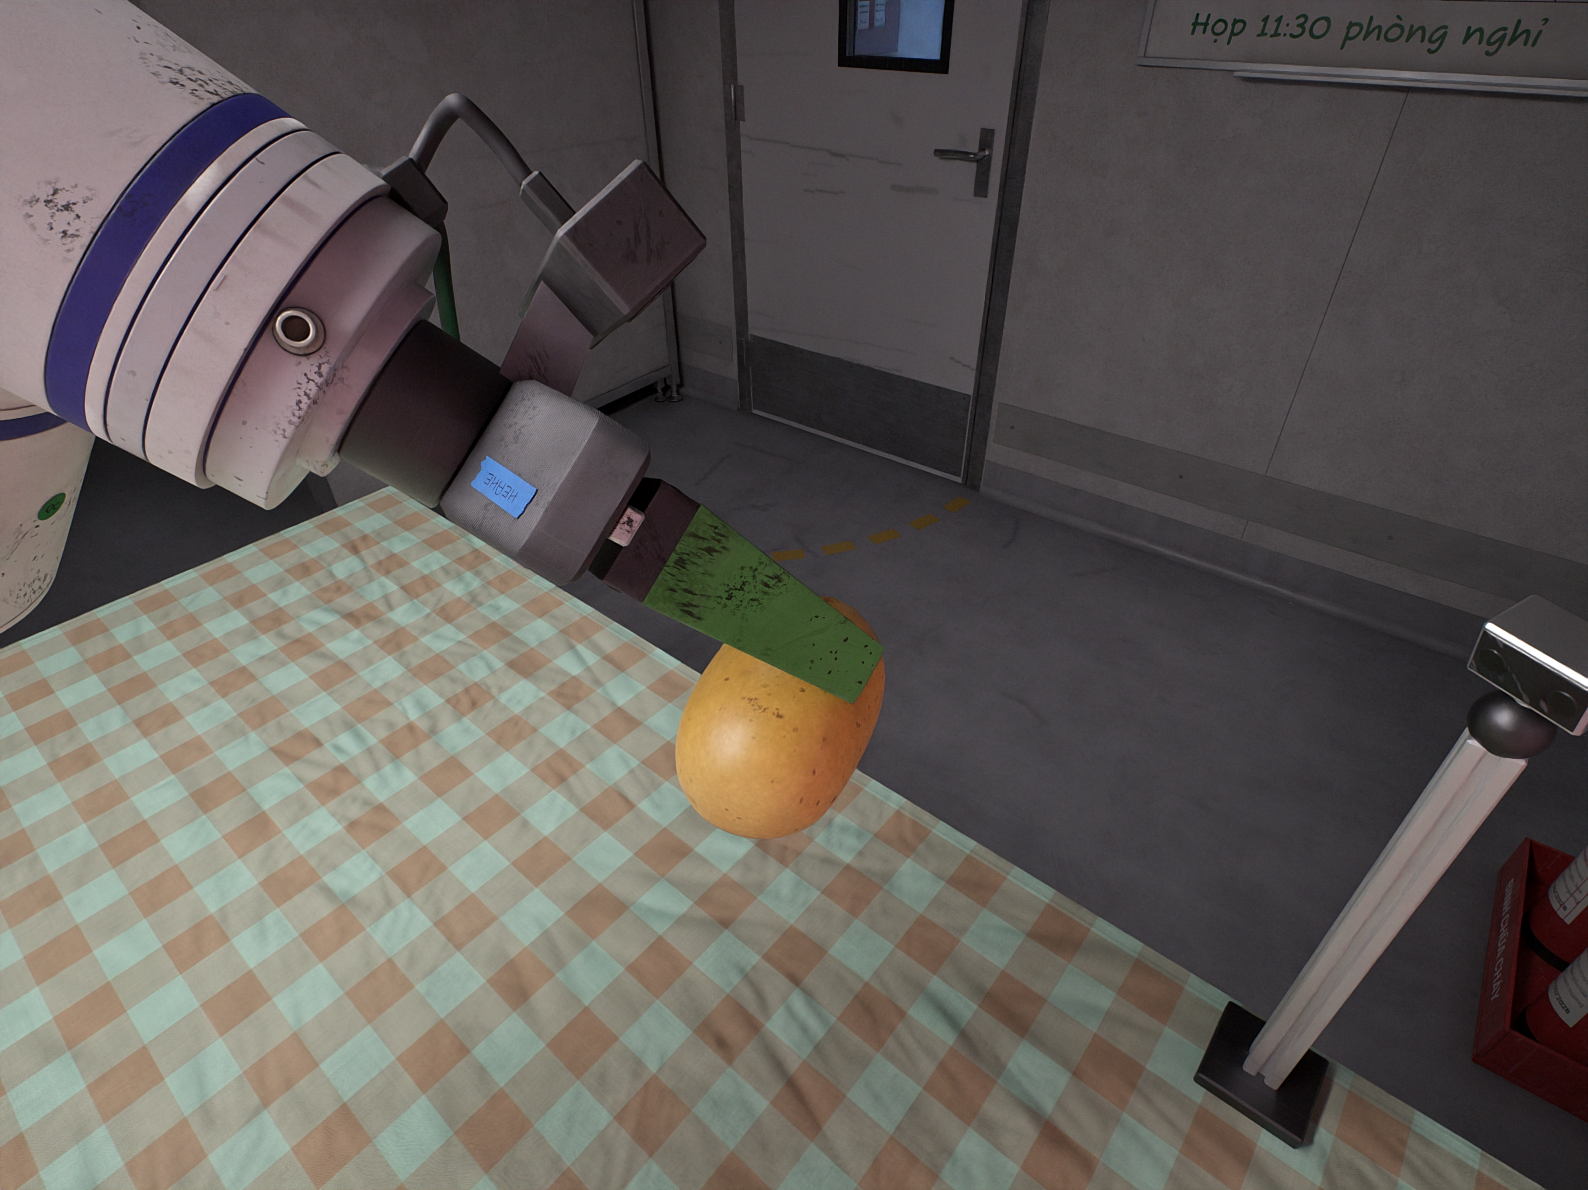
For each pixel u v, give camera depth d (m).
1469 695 2.074
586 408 0.214
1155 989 0.568
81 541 2.699
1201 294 2.163
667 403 3.470
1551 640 0.308
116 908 0.626
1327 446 2.154
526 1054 0.540
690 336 3.382
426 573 0.961
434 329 0.244
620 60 2.705
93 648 0.863
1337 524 2.224
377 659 0.844
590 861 0.654
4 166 0.174
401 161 0.237
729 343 3.267
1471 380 1.906
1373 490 2.138
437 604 0.915
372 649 0.857
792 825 0.278
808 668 0.265
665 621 2.341
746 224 2.937
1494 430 1.925
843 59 2.432
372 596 0.928
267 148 0.201
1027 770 1.902
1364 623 2.294
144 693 0.809
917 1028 0.550
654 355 3.301
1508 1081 1.372
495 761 0.736
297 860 0.658
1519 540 1.998
